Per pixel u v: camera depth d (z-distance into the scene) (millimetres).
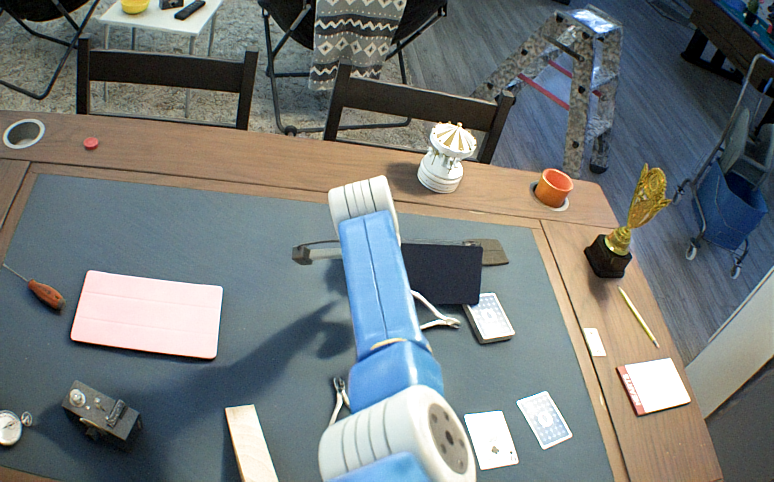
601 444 840
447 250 940
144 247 874
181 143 1070
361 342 511
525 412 851
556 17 2288
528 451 803
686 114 3995
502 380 885
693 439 887
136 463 633
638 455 839
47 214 855
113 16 1986
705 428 911
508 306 1001
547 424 844
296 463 703
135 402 691
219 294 841
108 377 702
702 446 879
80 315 739
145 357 743
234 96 2502
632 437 863
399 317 522
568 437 836
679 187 2907
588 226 1236
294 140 1167
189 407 713
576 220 1238
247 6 3193
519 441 812
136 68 1138
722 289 2536
